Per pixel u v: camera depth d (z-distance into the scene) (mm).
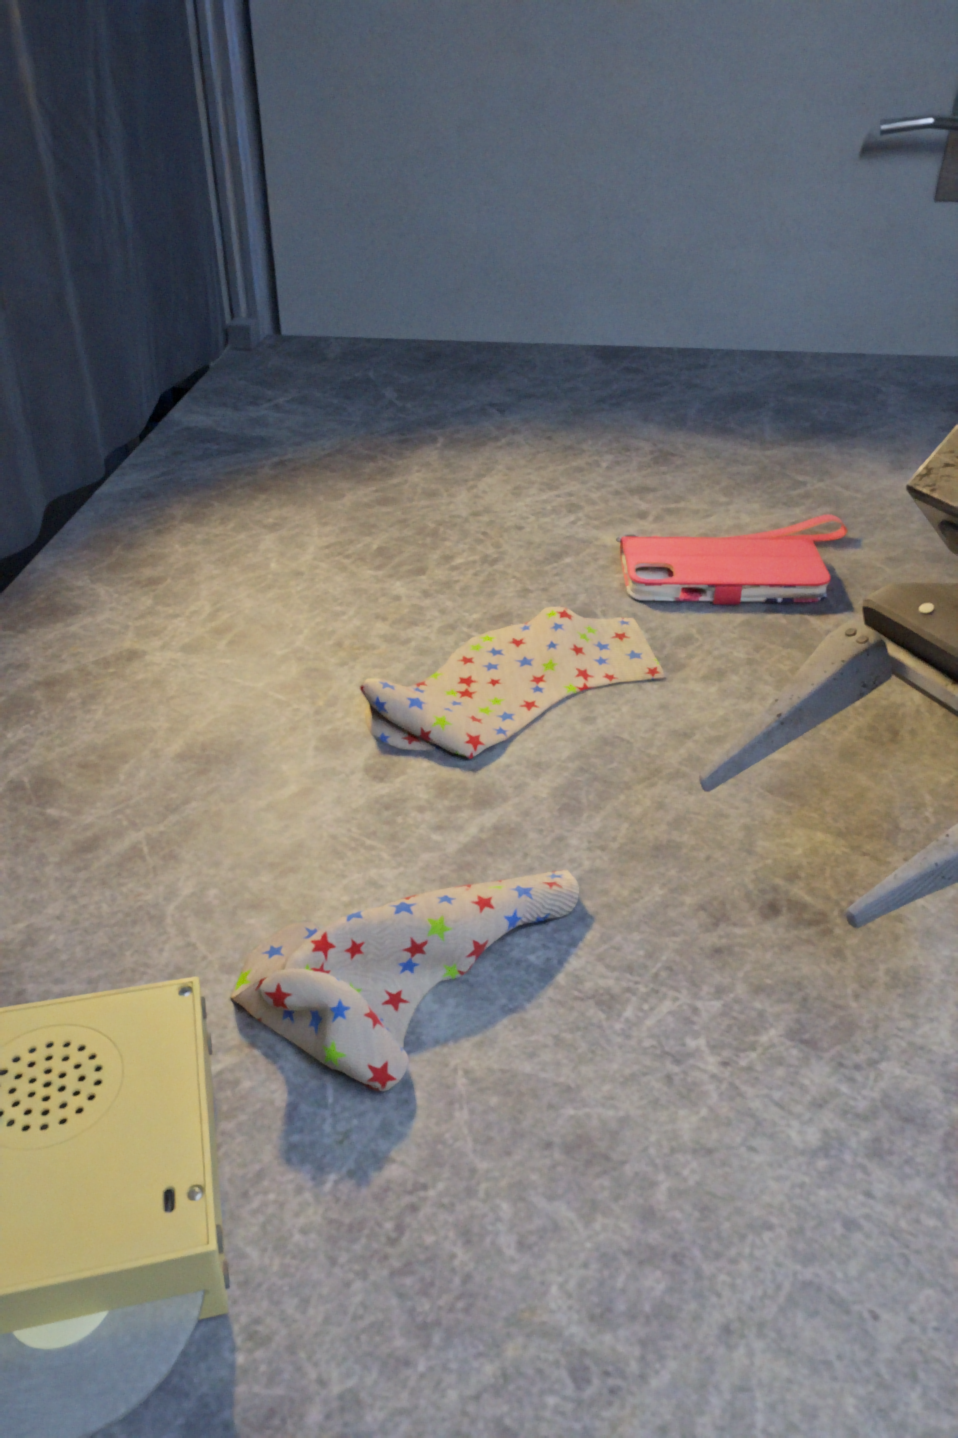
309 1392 358
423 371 1187
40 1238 353
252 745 641
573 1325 375
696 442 1024
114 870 556
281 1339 371
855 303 1496
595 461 987
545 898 517
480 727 642
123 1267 347
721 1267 392
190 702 677
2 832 579
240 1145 430
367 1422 351
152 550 842
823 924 527
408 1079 455
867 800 603
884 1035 474
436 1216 407
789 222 1447
